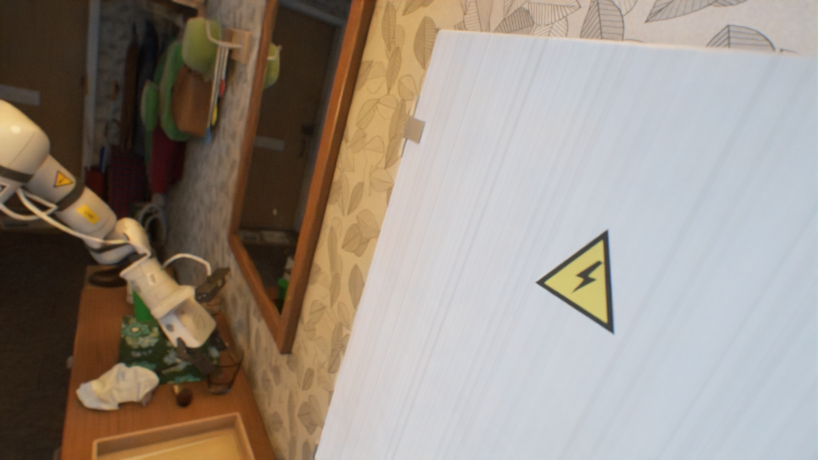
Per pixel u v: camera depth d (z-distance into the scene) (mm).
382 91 615
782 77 148
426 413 296
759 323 150
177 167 2151
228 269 967
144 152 2537
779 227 147
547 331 220
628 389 185
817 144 140
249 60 1227
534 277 229
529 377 228
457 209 281
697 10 287
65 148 3203
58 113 3096
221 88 1247
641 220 185
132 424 860
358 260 646
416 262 315
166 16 2492
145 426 864
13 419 1677
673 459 170
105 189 3255
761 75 153
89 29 2915
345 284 676
